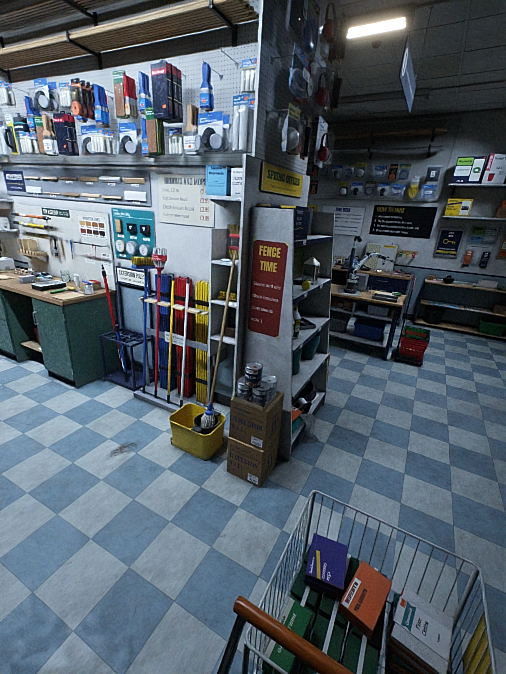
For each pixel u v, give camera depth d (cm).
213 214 254.0
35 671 132.3
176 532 187.8
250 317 223.7
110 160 286.2
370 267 607.0
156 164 264.4
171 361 317.3
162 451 247.5
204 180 249.1
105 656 137.0
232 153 230.9
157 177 270.1
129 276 316.4
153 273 304.2
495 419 317.3
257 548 181.9
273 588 163.7
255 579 167.0
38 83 276.2
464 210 511.2
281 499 213.1
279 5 179.5
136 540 182.2
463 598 103.6
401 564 179.3
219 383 305.1
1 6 292.0
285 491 219.3
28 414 280.5
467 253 537.8
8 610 150.2
